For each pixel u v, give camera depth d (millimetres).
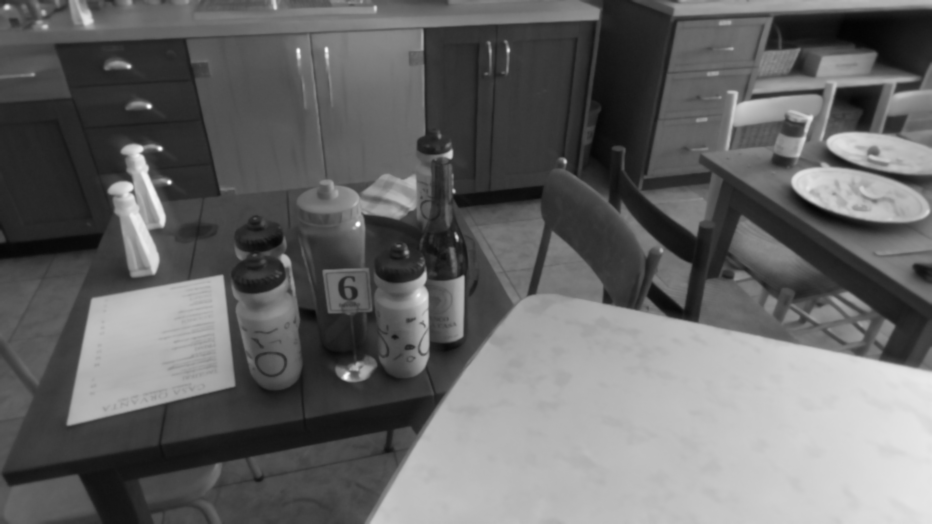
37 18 2085
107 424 800
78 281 2403
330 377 879
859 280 1244
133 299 1026
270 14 2294
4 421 1795
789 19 3507
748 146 3327
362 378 873
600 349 616
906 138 1694
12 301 2288
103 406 822
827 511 462
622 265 1126
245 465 1674
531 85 2669
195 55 2253
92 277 1085
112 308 1005
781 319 1614
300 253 1152
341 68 2413
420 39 2433
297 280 1077
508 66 2588
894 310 1176
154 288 1054
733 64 2824
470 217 2888
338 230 800
